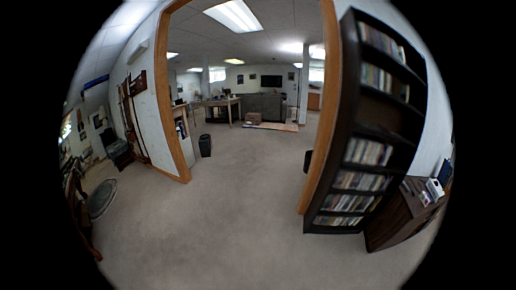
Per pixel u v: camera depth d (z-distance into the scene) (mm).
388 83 293
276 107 3352
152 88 837
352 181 560
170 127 1087
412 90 245
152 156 1452
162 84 857
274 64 5434
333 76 493
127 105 1140
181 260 604
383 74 287
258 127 3144
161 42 628
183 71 4913
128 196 1028
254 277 571
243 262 680
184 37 1483
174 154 1195
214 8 824
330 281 438
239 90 6637
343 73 440
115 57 675
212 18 1083
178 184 1394
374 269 333
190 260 627
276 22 1357
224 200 1232
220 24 1338
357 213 642
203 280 499
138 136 1380
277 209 1133
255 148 2241
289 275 567
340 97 516
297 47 2609
